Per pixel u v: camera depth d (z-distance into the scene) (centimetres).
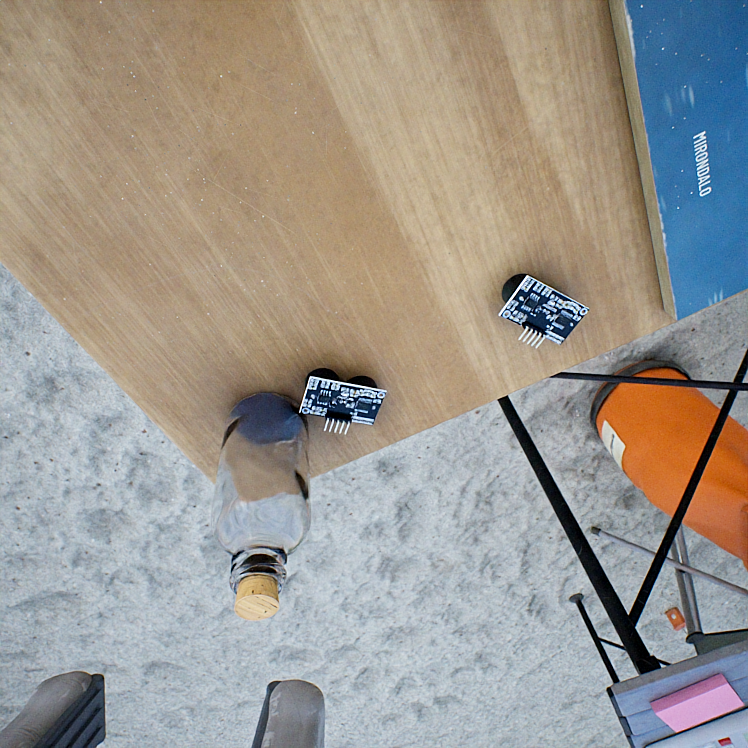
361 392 24.1
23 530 129.0
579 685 220.7
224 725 200.2
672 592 186.9
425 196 20.8
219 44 17.0
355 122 18.9
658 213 21.4
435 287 23.1
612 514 156.1
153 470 123.5
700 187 20.9
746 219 21.9
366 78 18.2
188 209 19.9
